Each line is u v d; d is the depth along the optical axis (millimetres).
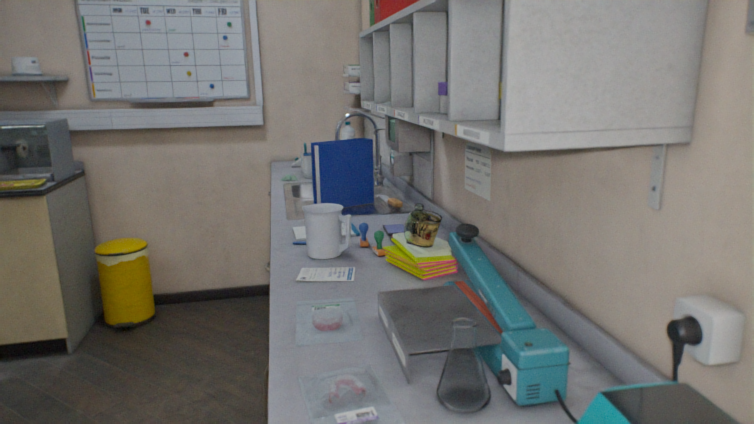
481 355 1011
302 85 3456
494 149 1469
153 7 3189
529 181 1277
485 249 1522
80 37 3164
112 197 3390
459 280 1247
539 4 690
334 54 3451
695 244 781
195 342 3060
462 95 946
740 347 715
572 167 1088
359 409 860
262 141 3486
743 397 719
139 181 3399
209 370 2763
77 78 3208
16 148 2994
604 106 739
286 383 952
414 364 1006
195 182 3464
